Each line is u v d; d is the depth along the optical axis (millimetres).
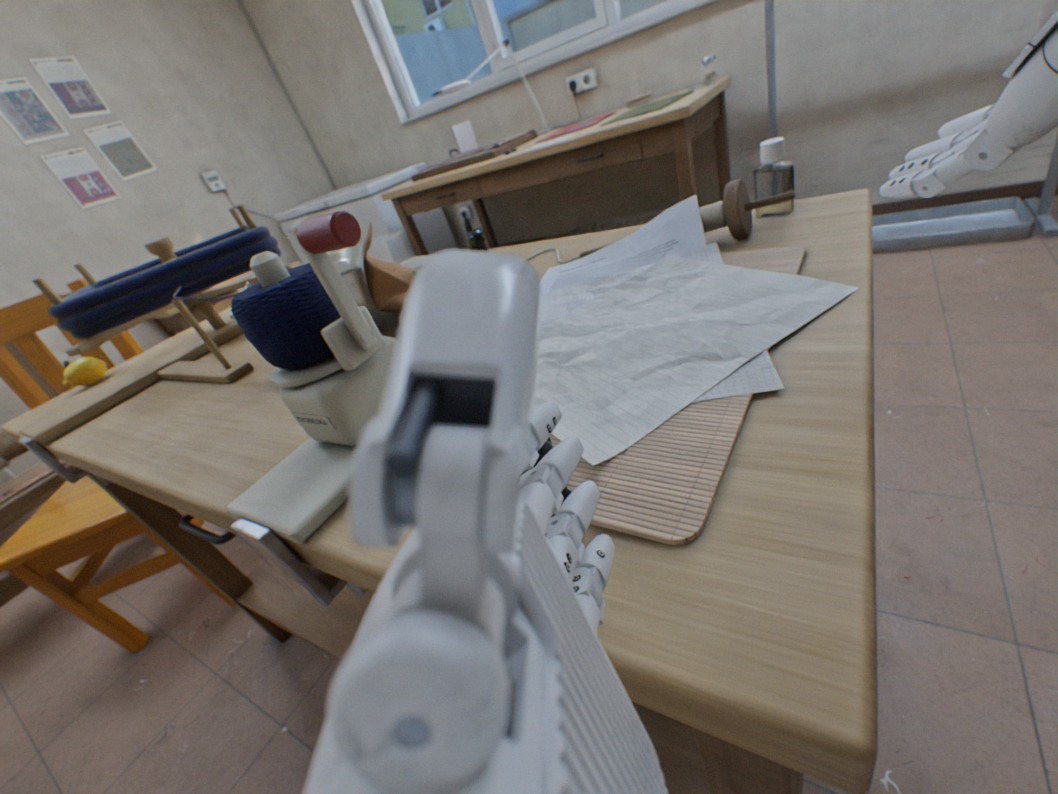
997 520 968
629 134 1889
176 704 1198
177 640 1382
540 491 160
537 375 408
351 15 2948
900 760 718
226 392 639
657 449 289
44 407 886
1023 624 812
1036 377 1239
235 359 764
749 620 195
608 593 224
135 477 500
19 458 2487
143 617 1512
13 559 1137
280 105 3513
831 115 2181
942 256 1868
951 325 1511
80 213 2635
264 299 328
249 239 764
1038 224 1825
